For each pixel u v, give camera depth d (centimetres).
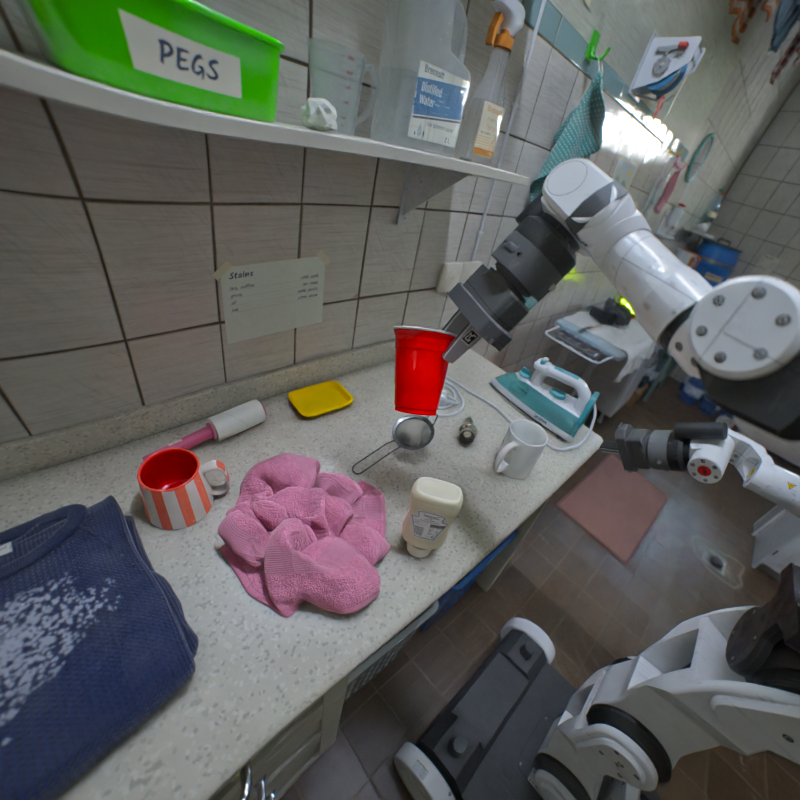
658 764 57.1
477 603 143.2
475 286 48.5
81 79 26.0
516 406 97.5
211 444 66.1
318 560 48.0
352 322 87.7
